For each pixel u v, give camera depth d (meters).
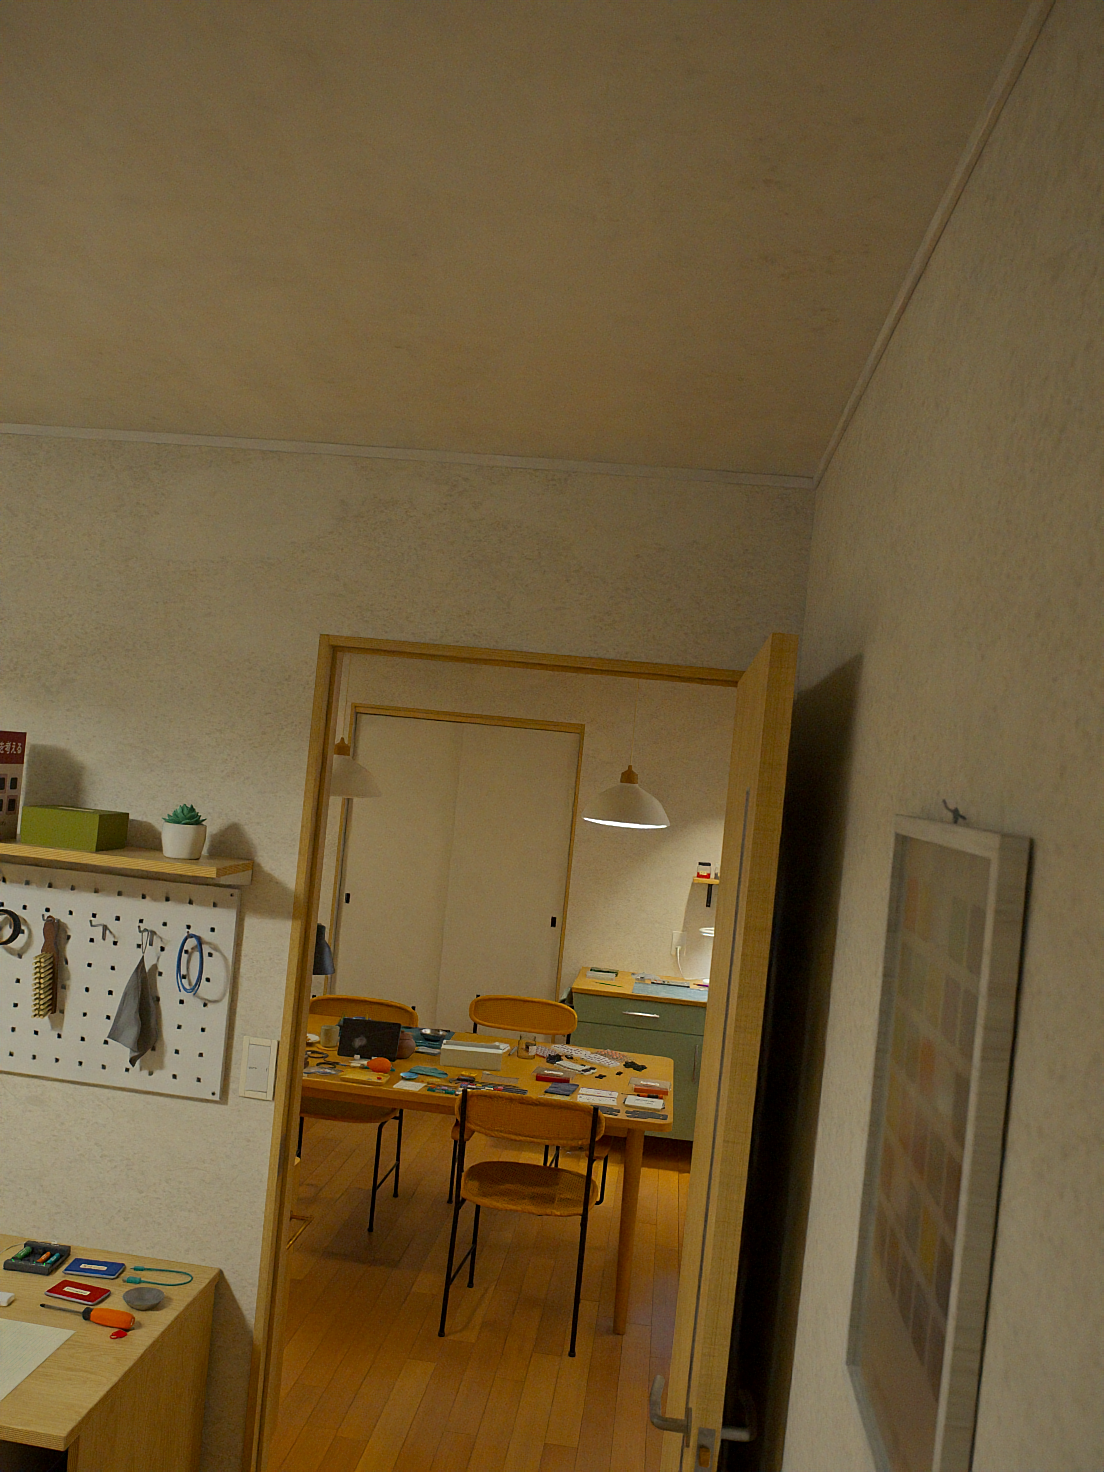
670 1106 3.983
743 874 1.590
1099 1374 0.534
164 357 1.942
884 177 1.149
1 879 2.450
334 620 2.411
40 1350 2.010
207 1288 2.337
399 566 2.400
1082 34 0.760
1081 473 0.691
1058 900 0.662
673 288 1.471
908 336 1.365
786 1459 1.457
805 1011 1.725
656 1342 3.834
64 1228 2.442
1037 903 0.699
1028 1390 0.625
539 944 6.278
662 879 6.201
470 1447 3.141
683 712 6.209
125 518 2.460
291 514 2.425
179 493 2.450
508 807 6.309
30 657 2.475
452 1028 6.315
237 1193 2.407
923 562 1.153
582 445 2.247
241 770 2.424
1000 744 0.814
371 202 1.312
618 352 1.721
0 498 2.489
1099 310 0.682
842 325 1.535
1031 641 0.763
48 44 1.049
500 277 1.489
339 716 6.390
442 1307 3.747
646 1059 4.603
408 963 6.376
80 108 1.159
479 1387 3.452
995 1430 0.672
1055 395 0.757
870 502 1.555
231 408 2.217
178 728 2.439
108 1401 1.919
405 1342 3.676
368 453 2.402
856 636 1.571
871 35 0.930
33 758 2.469
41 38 1.040
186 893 2.410
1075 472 0.702
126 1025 2.351
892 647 1.285
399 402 2.078
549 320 1.620
